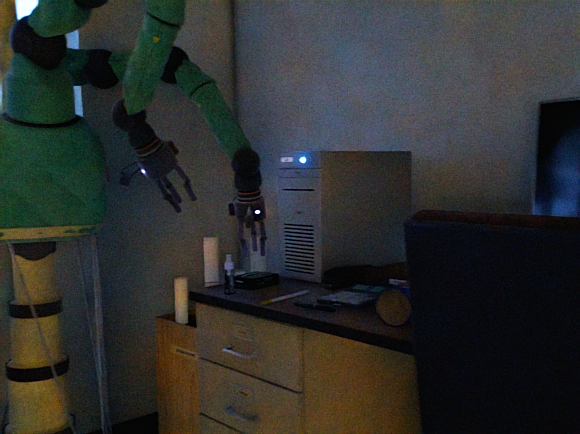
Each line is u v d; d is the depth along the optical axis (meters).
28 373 1.643
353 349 1.638
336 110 2.437
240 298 1.681
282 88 2.654
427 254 0.939
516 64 1.900
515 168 1.919
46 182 1.528
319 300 1.581
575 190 1.596
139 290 2.618
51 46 1.465
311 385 1.548
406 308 1.432
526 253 0.804
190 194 1.604
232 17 2.859
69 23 1.433
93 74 1.782
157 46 1.395
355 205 1.906
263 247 1.788
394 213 2.021
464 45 2.021
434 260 0.930
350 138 2.392
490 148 1.974
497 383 0.874
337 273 1.776
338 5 2.399
